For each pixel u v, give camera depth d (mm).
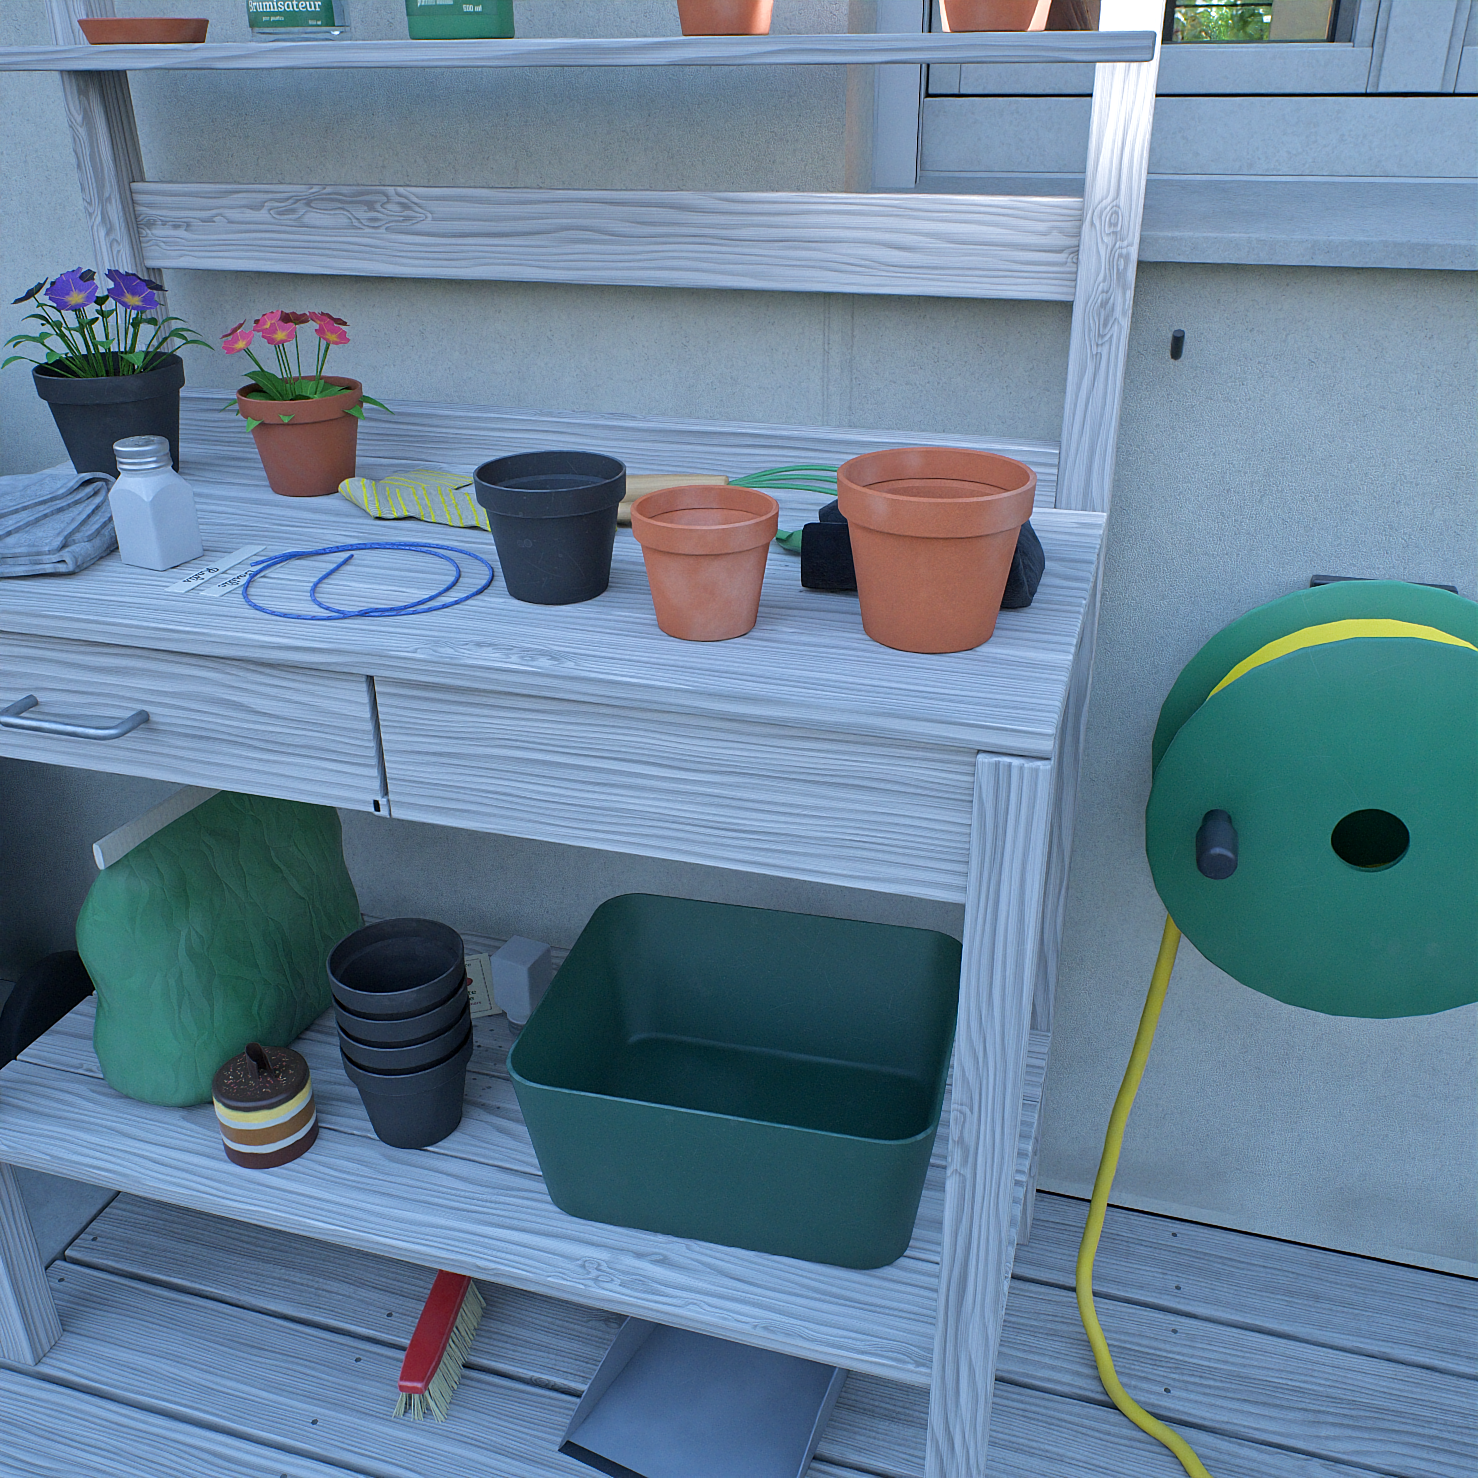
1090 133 1106
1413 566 1259
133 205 1398
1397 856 1309
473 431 1371
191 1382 1444
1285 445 1248
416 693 973
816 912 1604
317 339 1486
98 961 1281
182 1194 1272
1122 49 983
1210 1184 1601
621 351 1393
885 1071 1400
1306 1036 1487
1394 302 1177
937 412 1327
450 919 1771
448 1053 1279
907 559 905
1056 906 1401
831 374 1341
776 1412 1402
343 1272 1572
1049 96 1377
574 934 1722
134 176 1394
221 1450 1373
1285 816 1184
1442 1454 1355
